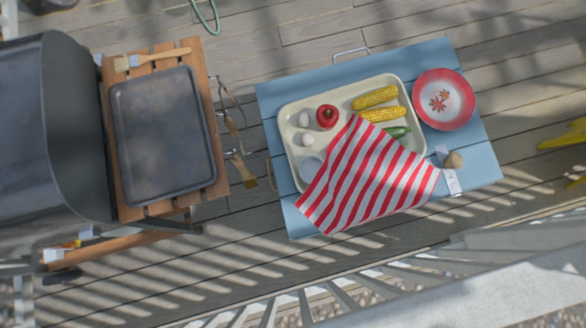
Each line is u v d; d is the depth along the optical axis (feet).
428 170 3.663
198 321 4.472
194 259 5.092
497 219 5.248
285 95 3.863
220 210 5.262
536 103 5.698
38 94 2.001
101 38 5.948
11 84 2.019
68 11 6.098
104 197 2.434
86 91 2.525
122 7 6.095
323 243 5.153
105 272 5.045
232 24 6.023
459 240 4.868
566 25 6.046
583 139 4.702
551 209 5.385
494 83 5.781
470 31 6.010
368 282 3.728
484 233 4.206
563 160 5.471
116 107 2.693
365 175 3.551
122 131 2.661
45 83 2.053
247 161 5.445
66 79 2.293
